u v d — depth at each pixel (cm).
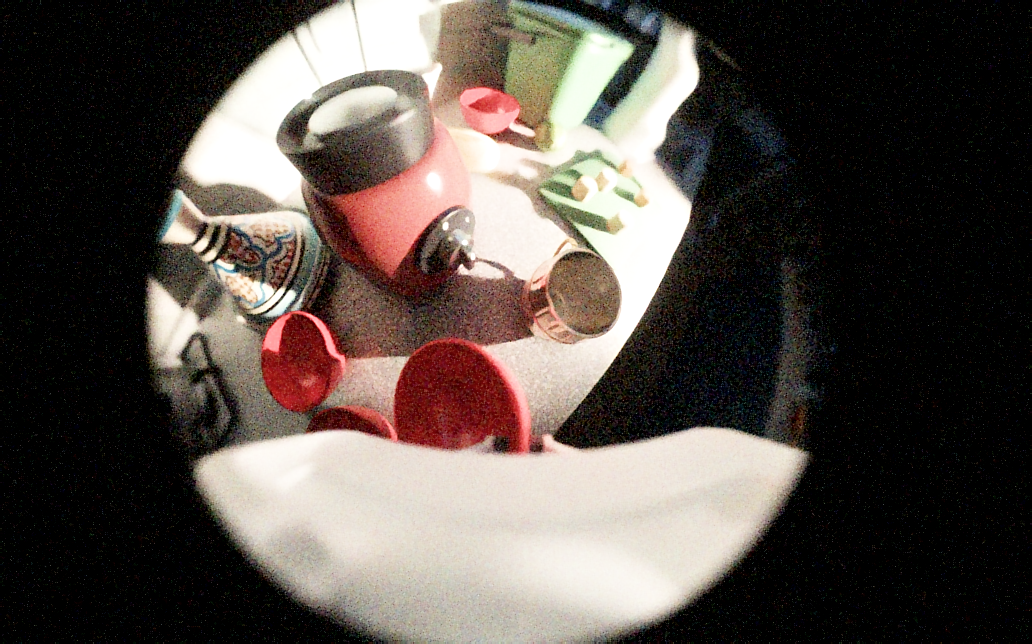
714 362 91.7
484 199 26.2
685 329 142.3
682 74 14.3
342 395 19.7
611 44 12.6
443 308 23.2
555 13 11.8
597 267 17.7
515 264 25.3
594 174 29.6
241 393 16.8
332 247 11.4
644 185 32.1
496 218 26.0
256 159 13.7
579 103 25.0
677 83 16.2
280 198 21.1
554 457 6.1
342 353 17.6
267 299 14.5
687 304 147.4
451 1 11.2
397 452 6.3
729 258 184.3
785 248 112.8
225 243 9.3
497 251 25.2
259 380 17.9
